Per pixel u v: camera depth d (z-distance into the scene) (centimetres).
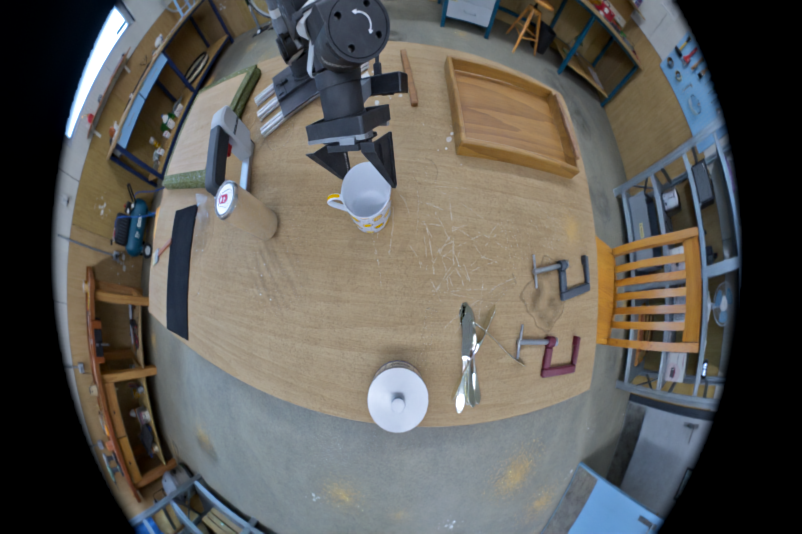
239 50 140.5
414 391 29.5
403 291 36.6
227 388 90.0
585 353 34.1
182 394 84.4
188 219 38.4
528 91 44.5
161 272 35.9
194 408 83.8
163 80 79.1
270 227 35.1
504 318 35.9
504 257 37.7
